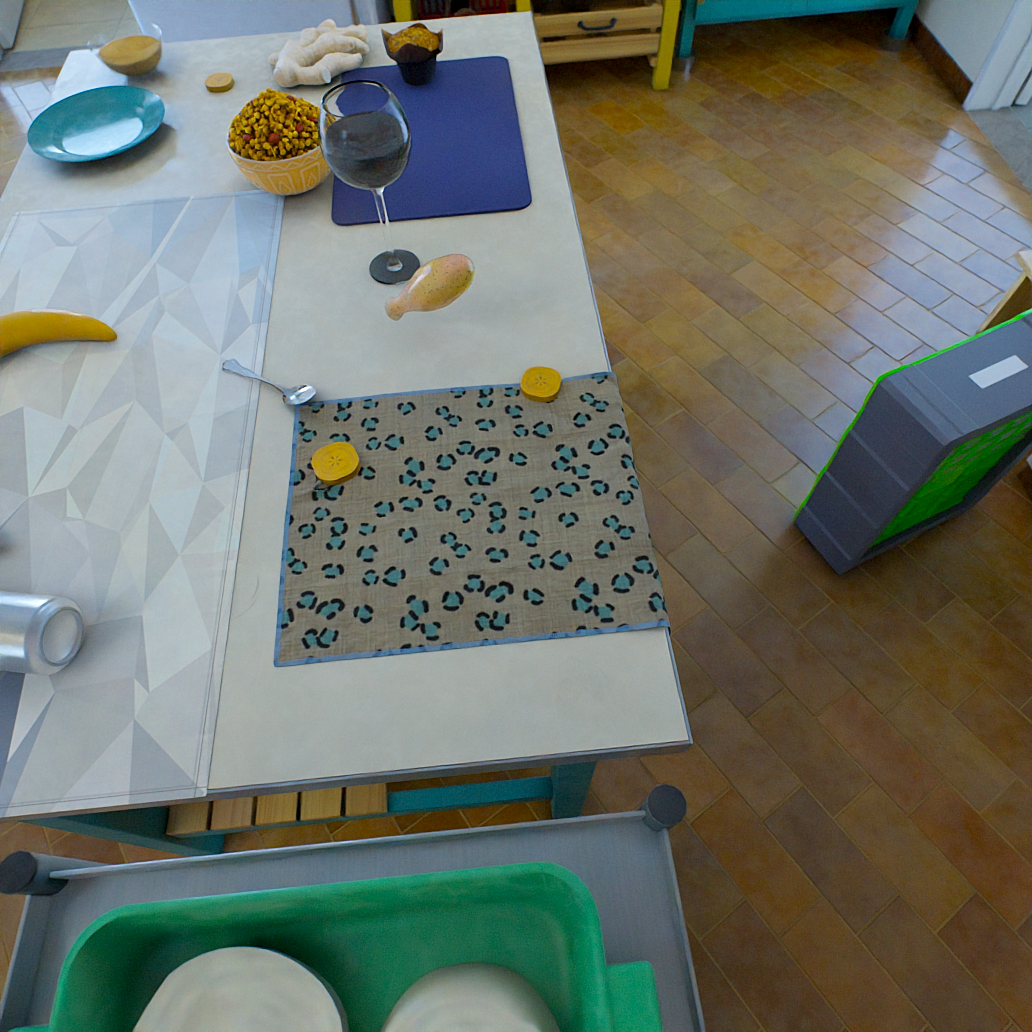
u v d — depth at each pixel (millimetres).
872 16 2685
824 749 1292
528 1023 355
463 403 743
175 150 1014
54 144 1013
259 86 1098
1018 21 2107
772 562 1495
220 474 707
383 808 1056
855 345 1808
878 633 1404
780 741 1302
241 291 849
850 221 2064
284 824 1075
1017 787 1245
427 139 997
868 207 2094
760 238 2041
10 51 2811
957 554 1487
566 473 691
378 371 773
